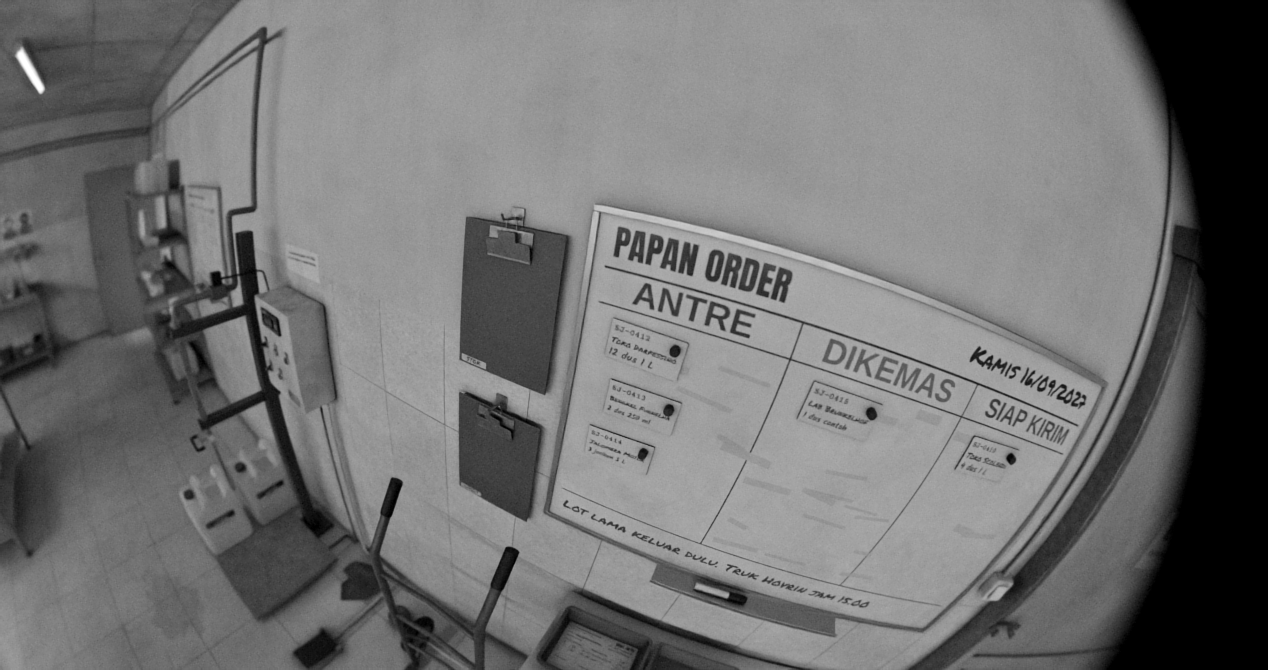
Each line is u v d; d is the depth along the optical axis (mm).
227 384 2393
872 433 494
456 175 775
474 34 655
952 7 239
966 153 317
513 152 697
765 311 549
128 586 926
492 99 684
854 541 541
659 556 786
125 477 1494
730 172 528
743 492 644
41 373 1832
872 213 433
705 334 608
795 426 566
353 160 926
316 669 1038
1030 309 298
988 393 360
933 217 378
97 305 2743
